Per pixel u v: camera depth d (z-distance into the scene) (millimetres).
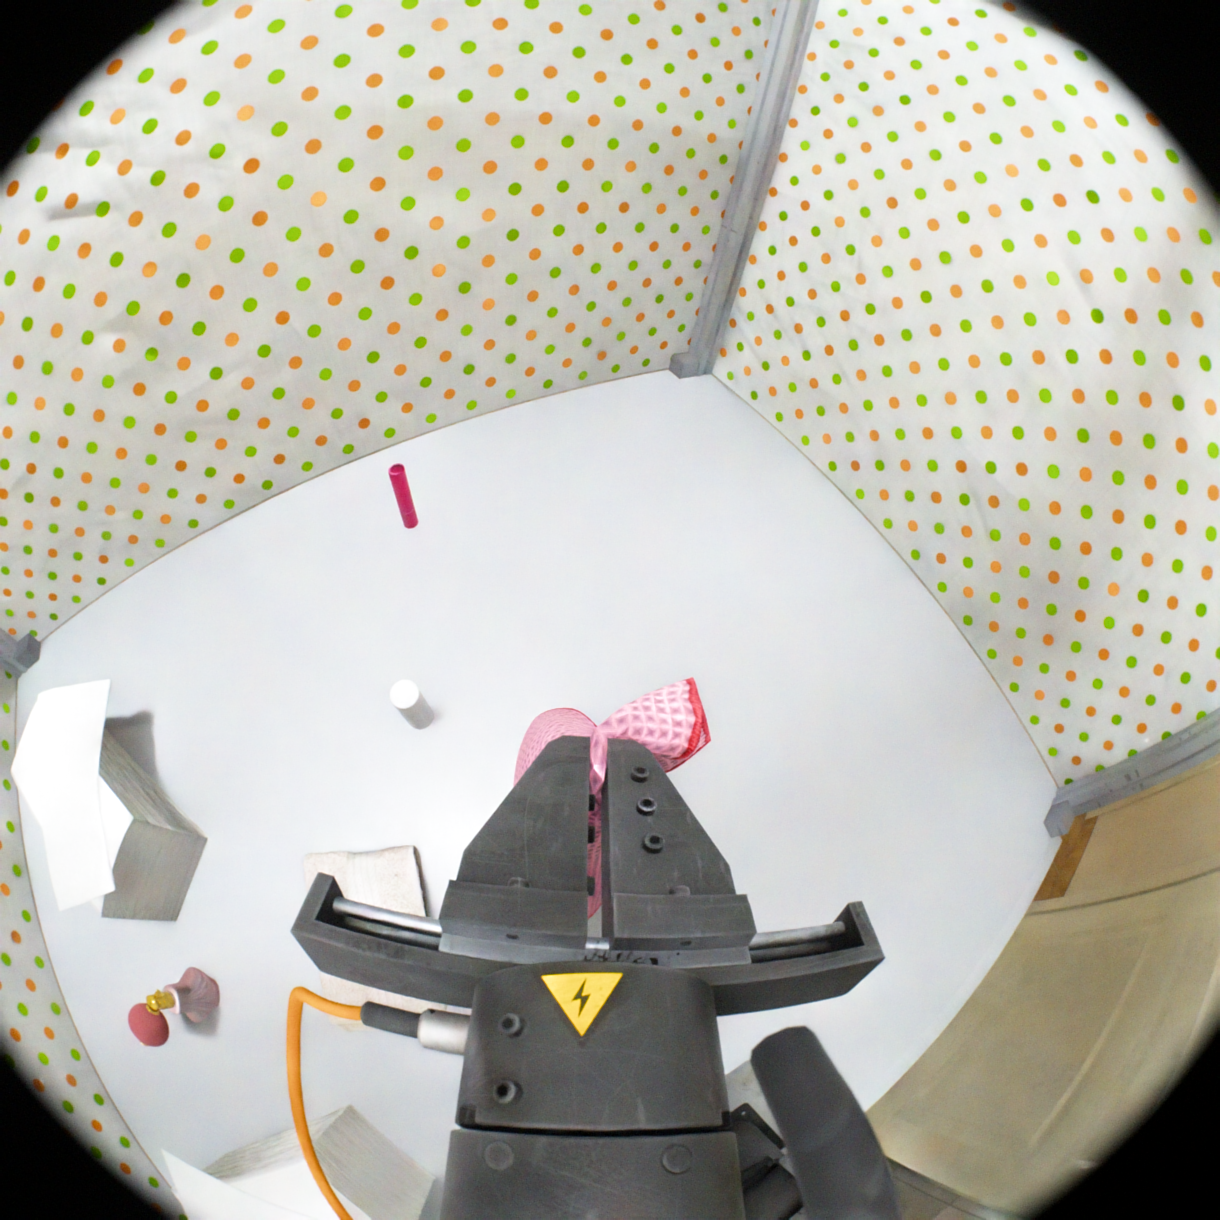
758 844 423
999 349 369
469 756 438
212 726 404
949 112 214
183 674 425
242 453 485
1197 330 119
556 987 72
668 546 596
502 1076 56
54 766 225
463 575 540
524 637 510
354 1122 211
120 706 384
